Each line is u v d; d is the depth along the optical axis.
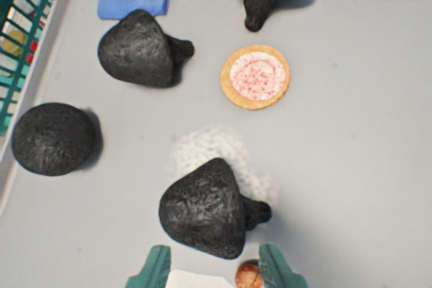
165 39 0.266
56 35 0.388
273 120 0.286
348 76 0.275
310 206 0.260
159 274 0.127
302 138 0.275
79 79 0.367
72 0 0.398
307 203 0.262
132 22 0.267
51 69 0.384
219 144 0.297
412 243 0.233
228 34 0.320
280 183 0.272
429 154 0.243
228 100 0.304
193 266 0.279
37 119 0.278
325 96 0.277
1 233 0.351
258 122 0.290
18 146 0.279
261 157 0.282
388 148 0.252
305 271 0.251
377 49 0.272
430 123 0.247
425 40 0.262
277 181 0.273
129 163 0.321
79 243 0.318
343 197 0.254
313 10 0.298
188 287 0.266
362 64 0.273
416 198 0.239
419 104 0.253
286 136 0.279
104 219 0.316
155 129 0.321
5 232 0.350
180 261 0.283
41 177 0.352
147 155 0.317
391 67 0.265
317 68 0.285
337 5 0.292
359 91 0.269
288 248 0.258
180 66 0.329
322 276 0.246
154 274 0.127
